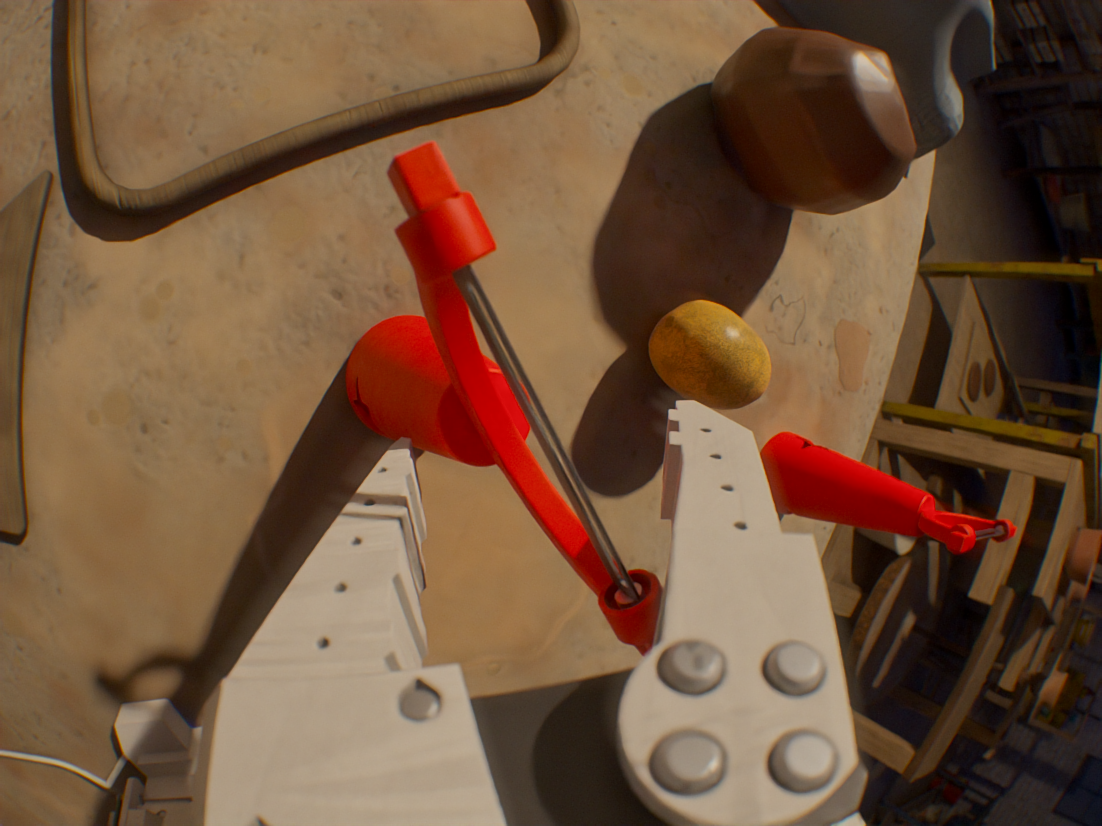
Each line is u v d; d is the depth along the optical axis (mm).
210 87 138
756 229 250
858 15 234
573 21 182
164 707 151
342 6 152
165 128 133
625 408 230
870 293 300
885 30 234
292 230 162
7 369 113
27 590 125
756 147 199
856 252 289
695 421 105
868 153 171
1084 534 923
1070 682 2732
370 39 160
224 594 167
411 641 74
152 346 146
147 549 152
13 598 121
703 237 236
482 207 191
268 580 174
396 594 70
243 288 158
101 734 140
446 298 78
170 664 157
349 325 177
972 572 2431
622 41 204
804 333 274
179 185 134
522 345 206
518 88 182
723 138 224
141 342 144
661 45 212
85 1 94
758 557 56
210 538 163
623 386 228
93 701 139
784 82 169
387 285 180
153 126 131
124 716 139
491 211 192
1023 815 2535
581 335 216
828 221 274
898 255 313
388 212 176
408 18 164
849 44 162
